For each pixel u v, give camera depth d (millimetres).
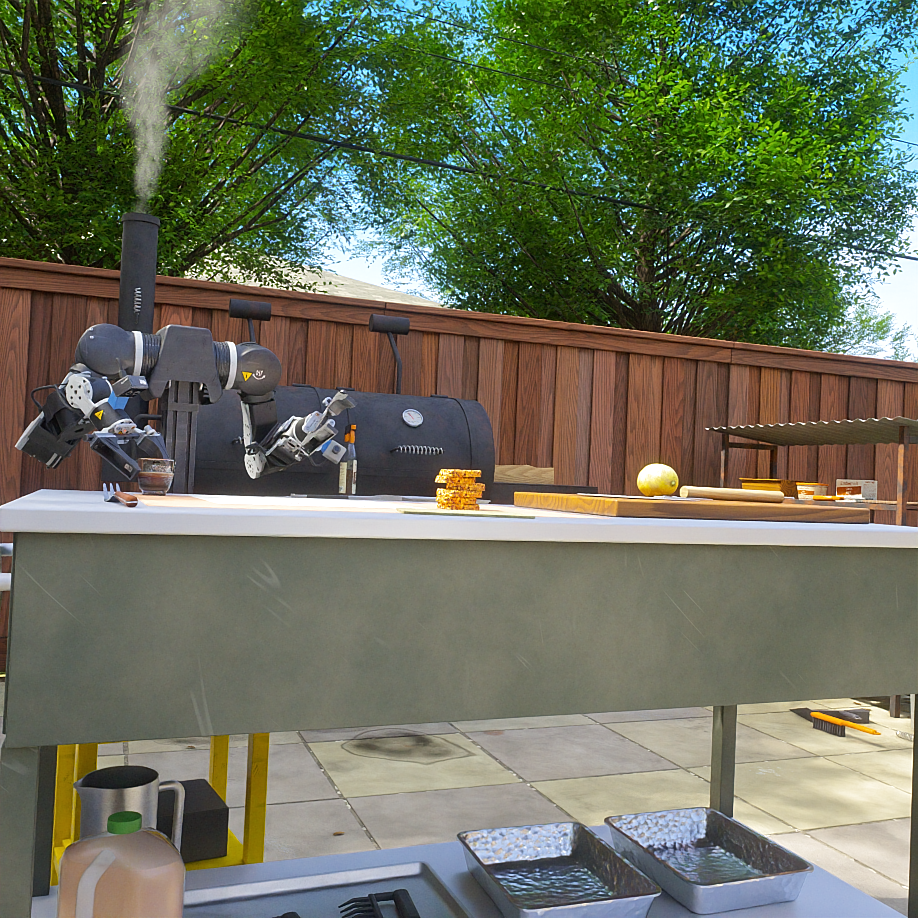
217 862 1854
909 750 3448
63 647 1073
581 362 5147
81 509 1068
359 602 1203
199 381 1883
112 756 2965
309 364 4570
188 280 4322
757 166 9990
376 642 1211
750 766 3160
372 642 1209
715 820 1960
